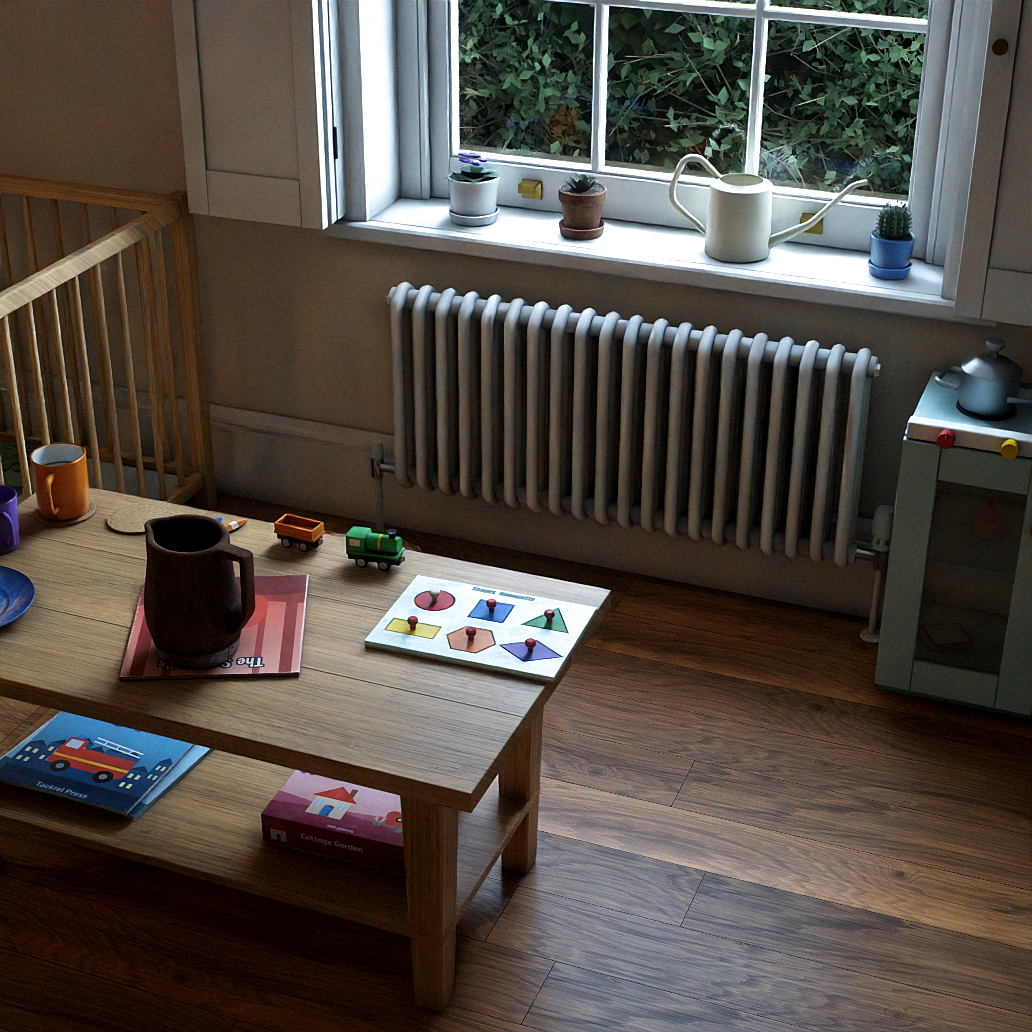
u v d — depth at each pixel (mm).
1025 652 2883
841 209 3181
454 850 2287
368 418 3560
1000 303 2848
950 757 2912
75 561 2574
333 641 2381
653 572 3443
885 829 2741
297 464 3651
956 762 2900
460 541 3573
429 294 3270
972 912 2567
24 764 2617
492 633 2385
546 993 2416
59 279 3040
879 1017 2376
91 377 3782
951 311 2976
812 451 3168
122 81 3425
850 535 3170
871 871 2650
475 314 3243
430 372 3347
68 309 3599
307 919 2550
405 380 3372
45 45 3455
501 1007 2392
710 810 2784
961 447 2773
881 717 3016
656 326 3116
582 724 2996
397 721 2212
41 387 3054
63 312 3733
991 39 2673
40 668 2317
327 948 2495
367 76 3249
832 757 2912
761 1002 2401
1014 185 2762
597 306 3259
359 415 3565
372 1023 2364
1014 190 2766
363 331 3473
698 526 3239
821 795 2819
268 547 2615
